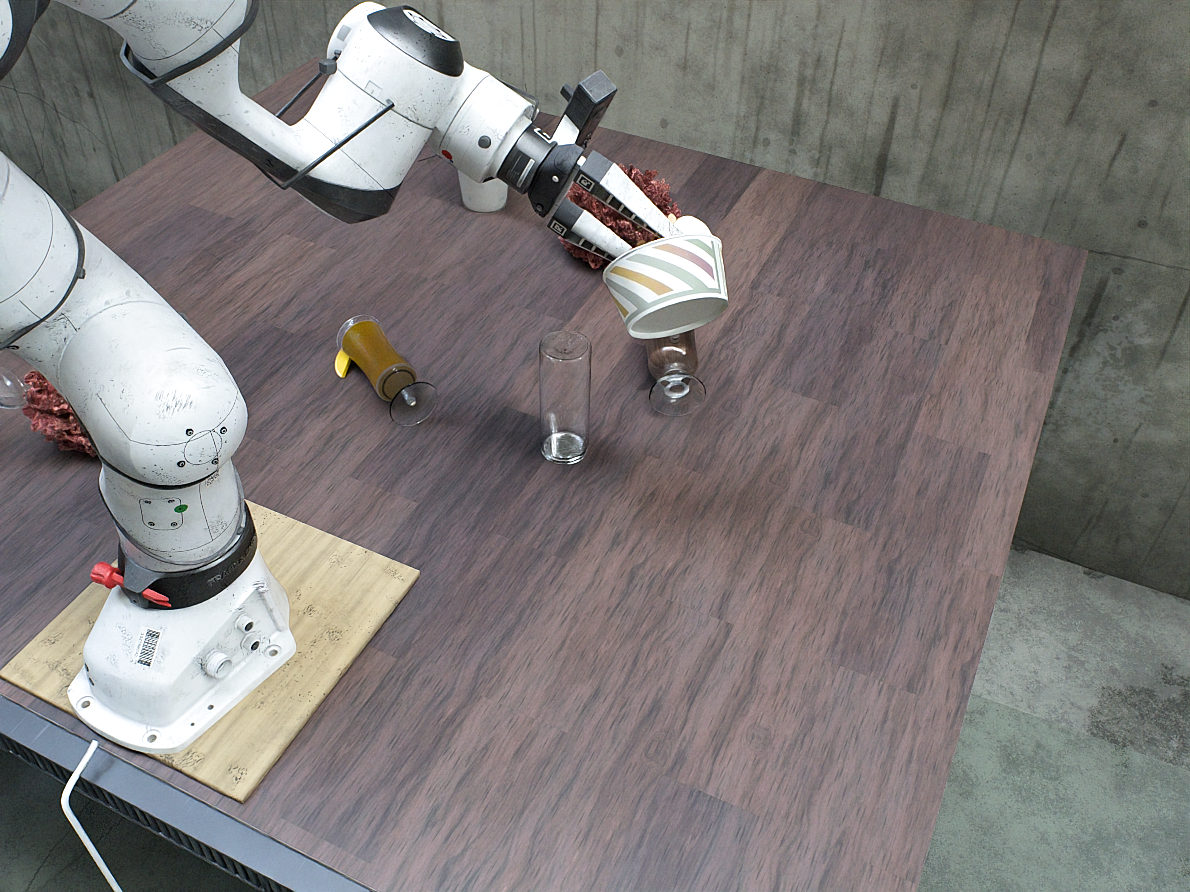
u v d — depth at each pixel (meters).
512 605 1.138
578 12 1.897
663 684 1.072
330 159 0.903
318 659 1.073
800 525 1.229
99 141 2.633
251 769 0.985
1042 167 1.730
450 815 0.967
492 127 0.980
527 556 1.187
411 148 0.929
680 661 1.092
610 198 0.989
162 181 1.734
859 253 1.630
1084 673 2.009
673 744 1.024
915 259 1.622
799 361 1.441
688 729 1.036
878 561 1.193
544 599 1.145
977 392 1.404
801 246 1.640
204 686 1.020
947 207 1.839
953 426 1.356
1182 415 1.896
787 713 1.051
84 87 2.536
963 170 1.787
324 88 0.915
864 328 1.497
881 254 1.630
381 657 1.087
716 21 1.804
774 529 1.224
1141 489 2.026
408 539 1.201
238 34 0.760
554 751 1.016
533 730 1.031
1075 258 1.636
